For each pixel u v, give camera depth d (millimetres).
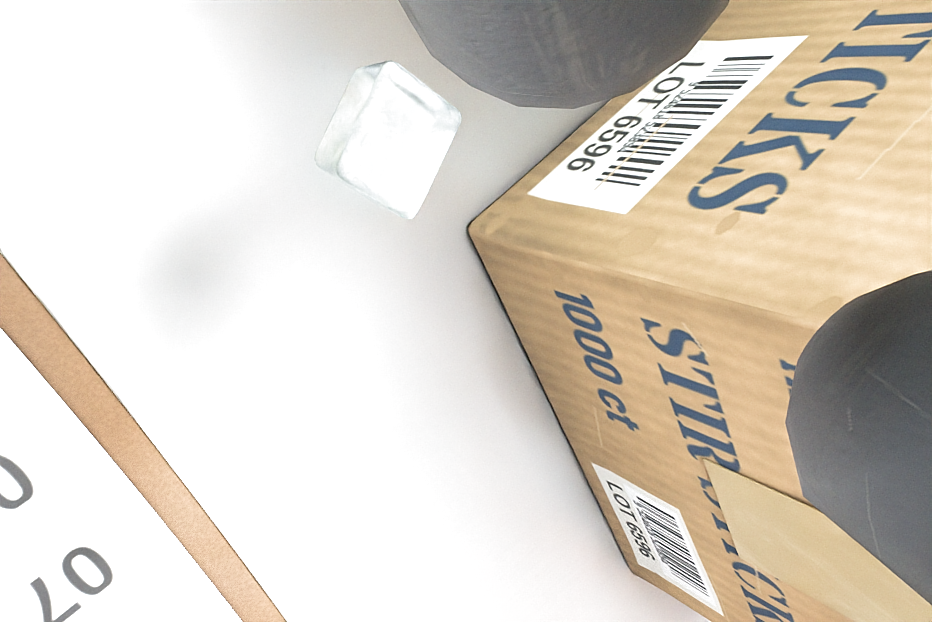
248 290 214
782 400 196
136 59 185
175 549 214
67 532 195
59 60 176
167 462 209
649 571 339
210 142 199
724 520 258
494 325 273
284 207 215
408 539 271
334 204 224
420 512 271
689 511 272
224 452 221
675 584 328
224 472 223
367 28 218
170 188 196
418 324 252
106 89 183
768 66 253
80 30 178
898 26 240
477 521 290
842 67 235
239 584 230
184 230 200
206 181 201
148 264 197
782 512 228
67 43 177
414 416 260
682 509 275
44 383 185
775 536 240
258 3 199
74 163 182
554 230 233
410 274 246
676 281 196
